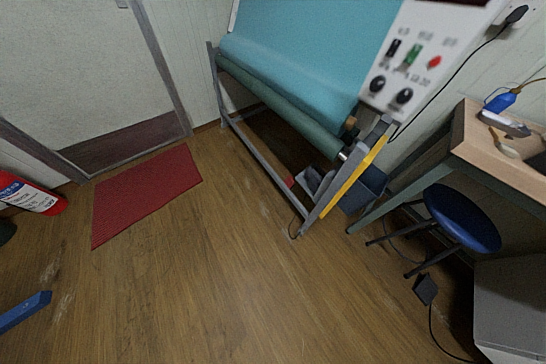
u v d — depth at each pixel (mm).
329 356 593
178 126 1279
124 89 890
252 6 806
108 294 655
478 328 538
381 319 676
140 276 711
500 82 501
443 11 177
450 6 171
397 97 244
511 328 468
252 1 802
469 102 535
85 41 684
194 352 572
